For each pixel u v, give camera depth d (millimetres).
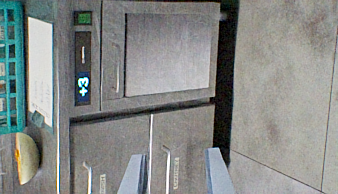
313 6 1653
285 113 1791
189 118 1830
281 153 1823
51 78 1484
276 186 1857
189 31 1764
